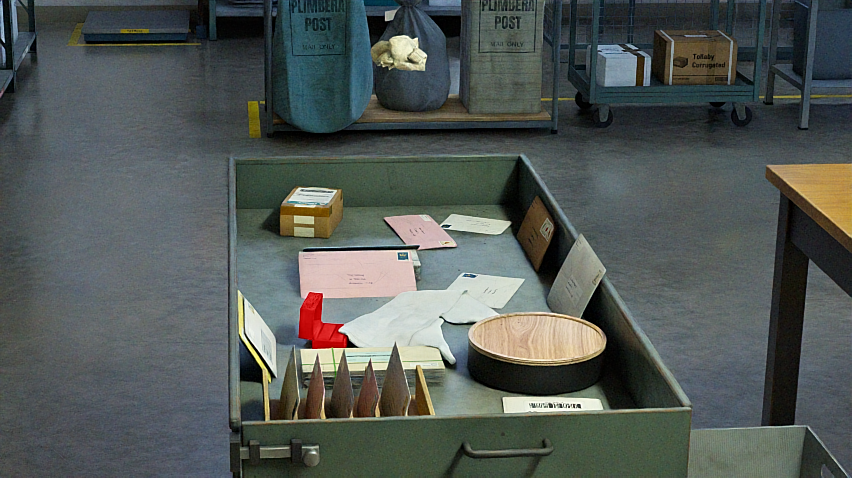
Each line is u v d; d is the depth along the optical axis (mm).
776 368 4071
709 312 5381
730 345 5103
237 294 2924
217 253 5890
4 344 5025
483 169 3870
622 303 2898
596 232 6192
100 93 8288
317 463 2384
